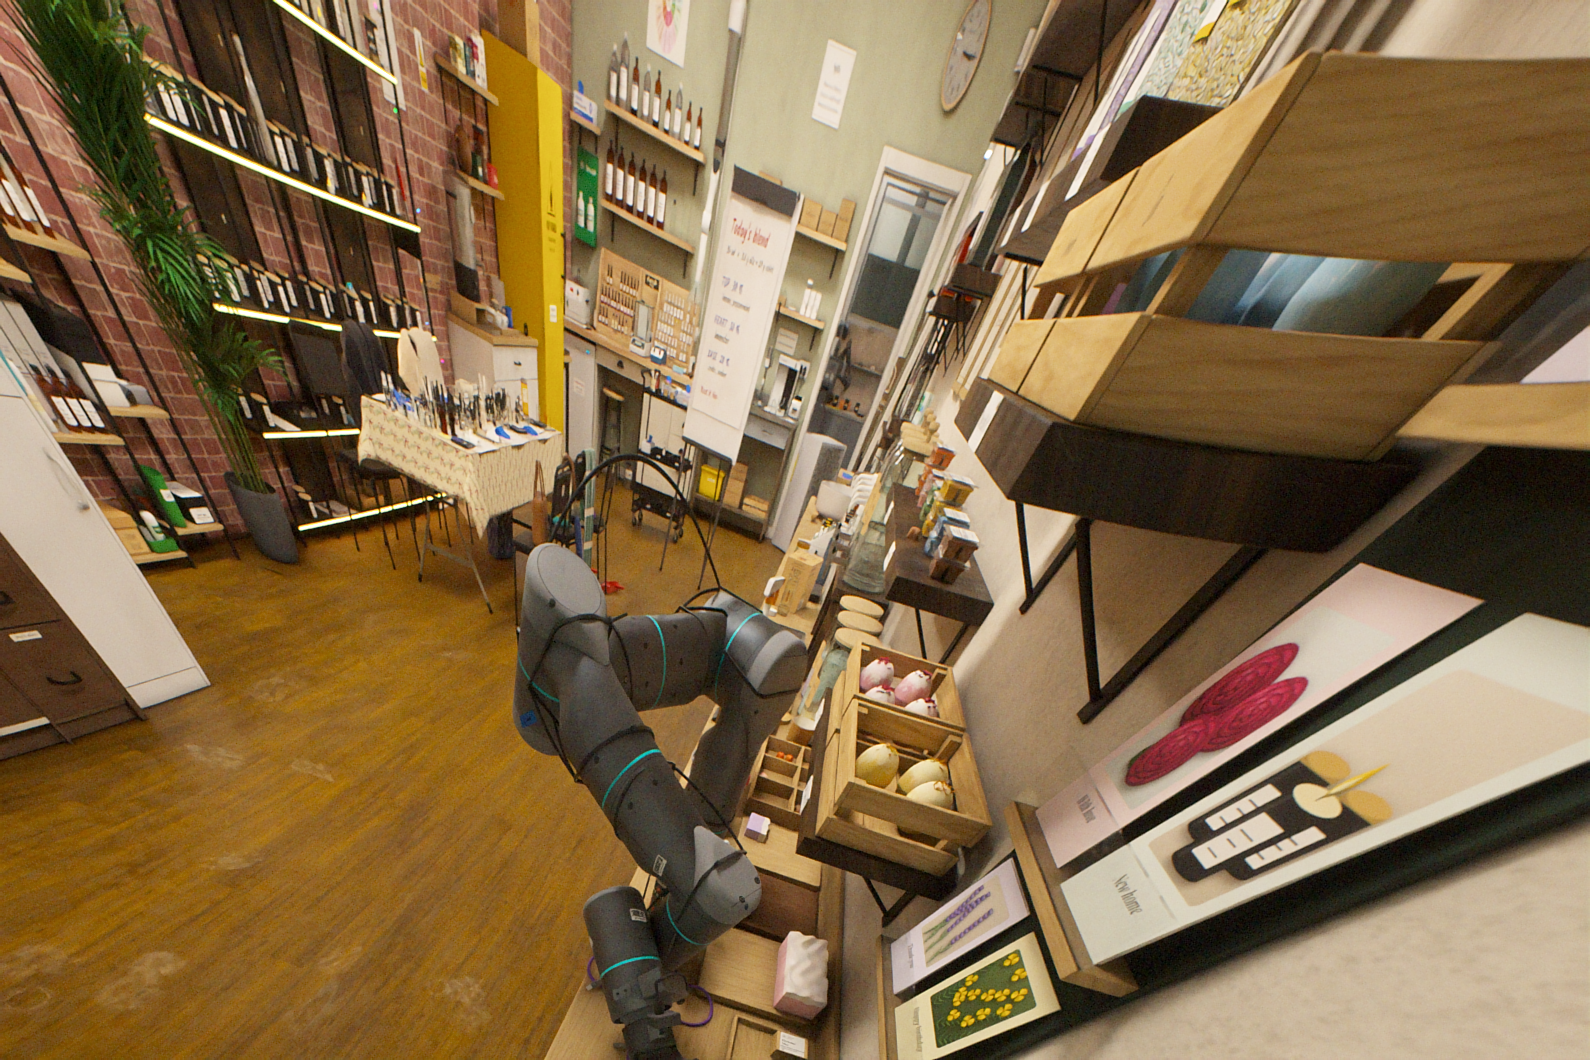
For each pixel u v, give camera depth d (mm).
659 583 5195
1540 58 290
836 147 5503
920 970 562
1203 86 656
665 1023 517
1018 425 415
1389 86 293
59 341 2633
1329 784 288
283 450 3668
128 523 2874
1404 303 345
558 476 3216
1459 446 341
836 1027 784
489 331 4735
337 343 3867
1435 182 304
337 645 3074
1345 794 280
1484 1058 225
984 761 666
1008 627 762
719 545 6514
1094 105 1613
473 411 3411
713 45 5418
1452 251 313
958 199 5502
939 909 582
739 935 933
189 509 3096
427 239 4436
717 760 800
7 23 2578
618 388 6728
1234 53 604
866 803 563
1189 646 436
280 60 3199
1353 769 284
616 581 4788
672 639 637
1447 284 368
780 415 6191
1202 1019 307
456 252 4537
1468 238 312
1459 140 299
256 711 2526
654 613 4681
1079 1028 377
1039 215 863
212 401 2835
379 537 4148
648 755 510
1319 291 350
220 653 2732
